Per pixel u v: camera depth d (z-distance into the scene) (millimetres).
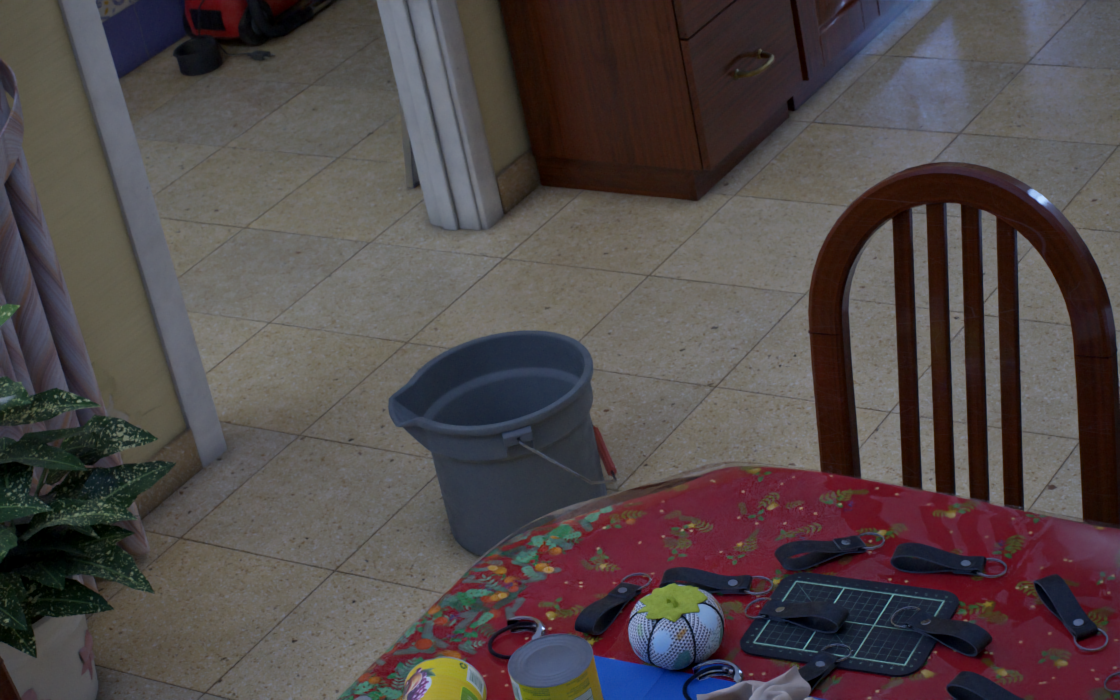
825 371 2647
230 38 6230
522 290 4794
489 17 5003
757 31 5014
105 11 6150
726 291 4632
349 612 3940
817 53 5230
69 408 3600
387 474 4288
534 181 5176
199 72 6129
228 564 4133
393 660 2432
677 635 2305
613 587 2477
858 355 4334
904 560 2417
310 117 5759
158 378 4324
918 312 4425
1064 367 4169
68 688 3770
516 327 4667
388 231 5141
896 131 5092
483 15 4985
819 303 2621
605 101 4982
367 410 4499
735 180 5037
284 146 5639
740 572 2460
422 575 3992
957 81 5248
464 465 3907
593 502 2626
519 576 2524
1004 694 2197
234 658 3889
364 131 5626
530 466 3892
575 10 4908
